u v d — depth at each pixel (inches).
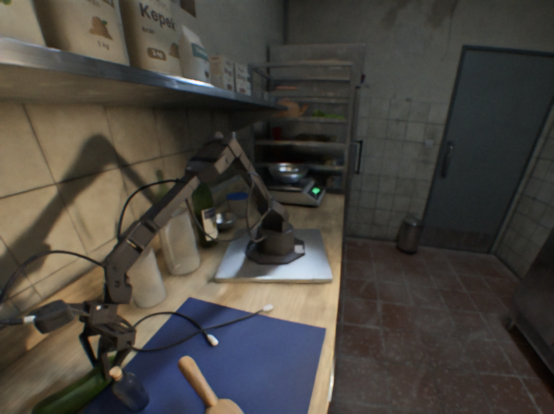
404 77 78.96
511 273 90.20
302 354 18.64
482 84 73.93
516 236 90.83
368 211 108.84
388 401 46.73
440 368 53.25
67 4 10.61
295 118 54.84
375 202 105.99
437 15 67.20
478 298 76.20
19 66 7.44
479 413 43.14
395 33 72.50
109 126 22.98
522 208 88.37
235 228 39.91
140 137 27.45
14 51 7.13
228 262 29.47
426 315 69.59
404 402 46.34
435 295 77.99
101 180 23.20
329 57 61.57
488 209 95.34
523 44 65.41
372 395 48.09
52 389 14.42
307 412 14.49
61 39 11.11
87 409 13.47
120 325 14.77
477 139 83.26
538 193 80.19
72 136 19.35
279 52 63.21
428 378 51.05
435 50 72.43
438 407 44.91
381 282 84.67
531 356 54.55
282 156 70.98
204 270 28.90
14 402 13.30
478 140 83.34
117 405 13.95
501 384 48.40
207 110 40.98
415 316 69.33
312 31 77.21
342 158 73.81
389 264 95.39
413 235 98.94
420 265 95.02
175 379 16.06
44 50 8.03
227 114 48.45
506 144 81.46
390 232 111.57
